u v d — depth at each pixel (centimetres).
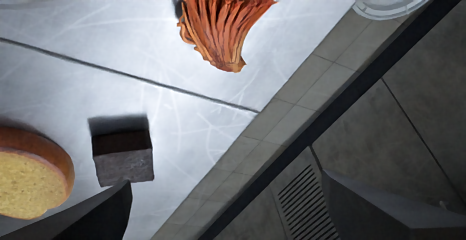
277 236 200.2
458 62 147.2
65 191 49.3
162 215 61.8
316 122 202.3
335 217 18.1
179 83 44.2
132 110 45.5
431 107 151.5
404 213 13.4
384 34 173.2
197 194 228.2
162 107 46.1
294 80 181.0
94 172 51.6
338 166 179.4
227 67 40.4
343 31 167.2
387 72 169.6
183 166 54.5
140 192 56.6
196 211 240.4
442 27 154.8
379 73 179.0
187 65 42.7
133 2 36.5
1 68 38.5
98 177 47.9
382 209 13.9
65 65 39.6
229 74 44.8
